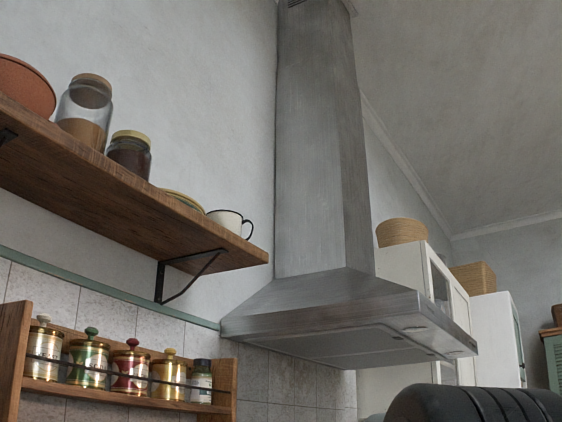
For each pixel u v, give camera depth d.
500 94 2.615
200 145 1.328
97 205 0.832
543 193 3.683
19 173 0.731
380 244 2.222
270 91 1.785
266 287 1.416
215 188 1.346
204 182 1.308
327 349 1.313
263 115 1.693
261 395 1.296
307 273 1.443
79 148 0.689
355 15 2.127
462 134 2.988
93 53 1.039
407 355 1.439
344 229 1.437
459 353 1.463
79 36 1.010
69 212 0.859
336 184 1.511
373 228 2.478
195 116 1.337
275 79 1.847
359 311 1.040
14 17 0.862
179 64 1.322
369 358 1.474
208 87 1.426
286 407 1.390
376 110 2.798
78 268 0.890
